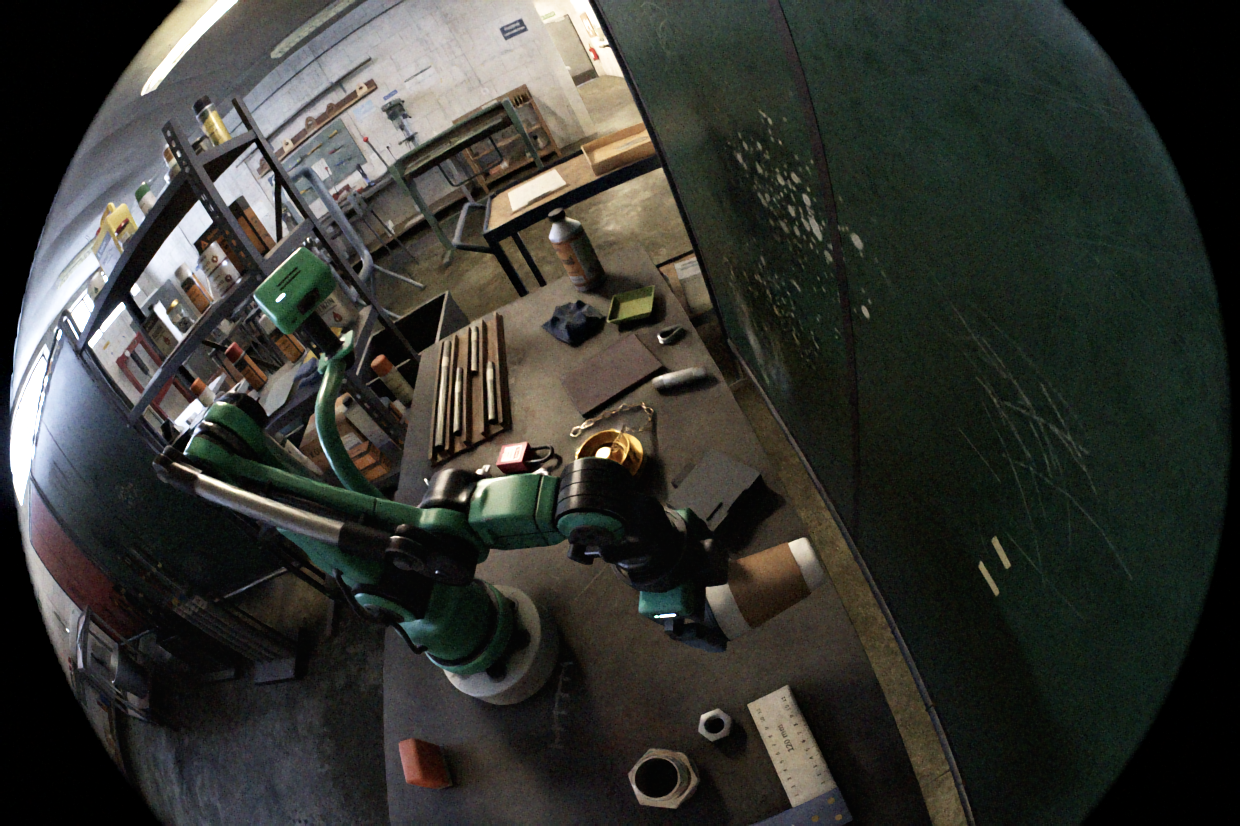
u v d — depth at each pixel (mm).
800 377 957
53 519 1195
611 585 575
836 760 351
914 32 197
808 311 732
